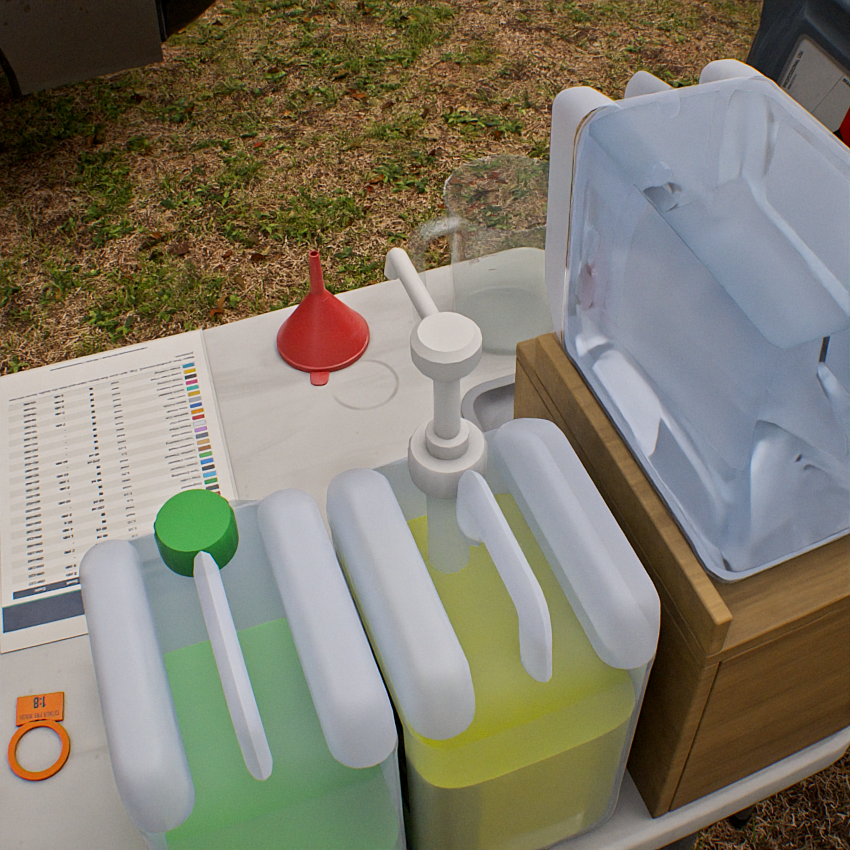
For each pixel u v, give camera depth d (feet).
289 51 10.136
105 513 2.893
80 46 7.368
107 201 8.376
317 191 8.366
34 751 2.366
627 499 1.973
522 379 2.398
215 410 3.175
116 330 7.214
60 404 3.206
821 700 2.159
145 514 2.889
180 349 3.375
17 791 2.288
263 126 9.110
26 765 2.338
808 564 1.916
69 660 2.553
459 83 9.559
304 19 10.602
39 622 2.629
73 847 2.193
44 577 2.733
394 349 3.357
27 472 3.005
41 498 2.933
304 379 3.270
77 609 2.660
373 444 3.070
